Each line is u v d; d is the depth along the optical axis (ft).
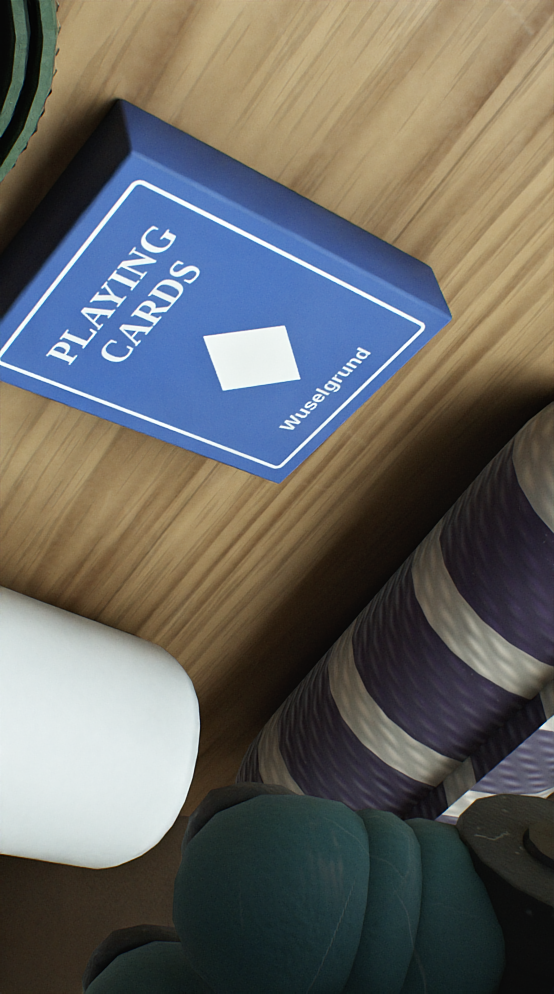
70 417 1.069
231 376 0.980
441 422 1.175
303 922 0.235
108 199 0.828
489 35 0.863
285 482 1.195
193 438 1.026
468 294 1.054
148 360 0.949
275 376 0.990
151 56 0.823
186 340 0.941
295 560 1.295
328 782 1.312
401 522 1.282
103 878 2.942
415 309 0.965
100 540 1.205
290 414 1.028
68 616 1.194
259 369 0.981
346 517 1.257
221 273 0.898
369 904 0.239
